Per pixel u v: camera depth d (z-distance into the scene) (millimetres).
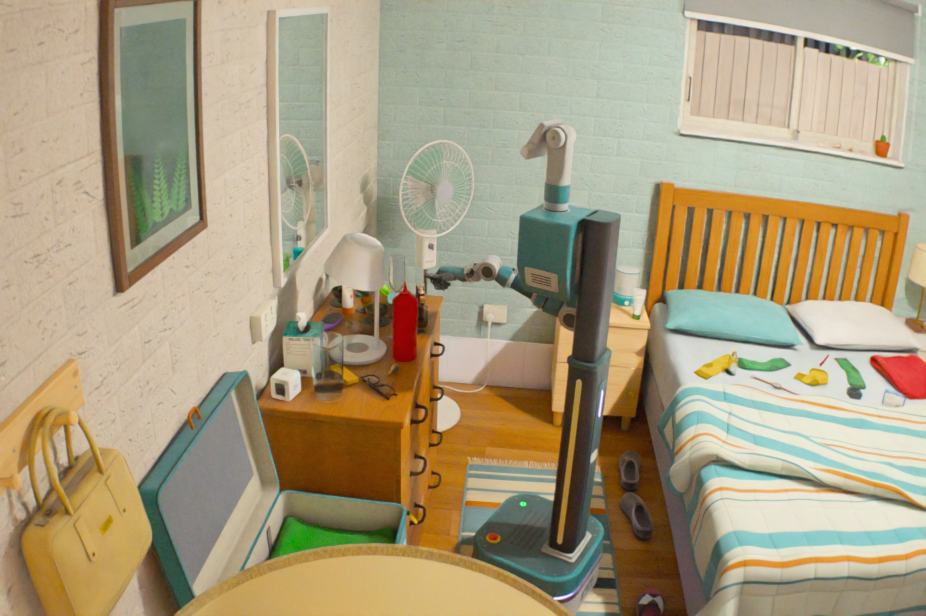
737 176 3450
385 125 3536
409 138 3549
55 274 1072
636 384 3474
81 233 1143
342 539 1949
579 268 2092
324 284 2810
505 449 3427
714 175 3462
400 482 2109
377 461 2089
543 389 3951
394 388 2189
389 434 2052
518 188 3586
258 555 1786
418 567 512
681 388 2765
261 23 1887
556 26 3289
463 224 3678
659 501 3090
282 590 498
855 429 2483
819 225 3486
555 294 2088
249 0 1773
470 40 3352
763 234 3538
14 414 954
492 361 3921
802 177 3413
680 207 3478
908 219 3338
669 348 3156
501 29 3319
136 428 1387
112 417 1288
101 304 1234
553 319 3814
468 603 517
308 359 2204
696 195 3439
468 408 3750
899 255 3412
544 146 2073
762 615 1884
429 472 2860
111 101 1156
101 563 1040
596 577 2556
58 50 990
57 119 1026
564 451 2261
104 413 1257
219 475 1717
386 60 3421
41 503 999
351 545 501
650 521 2879
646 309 3686
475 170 3575
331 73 2637
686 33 3231
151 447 1461
